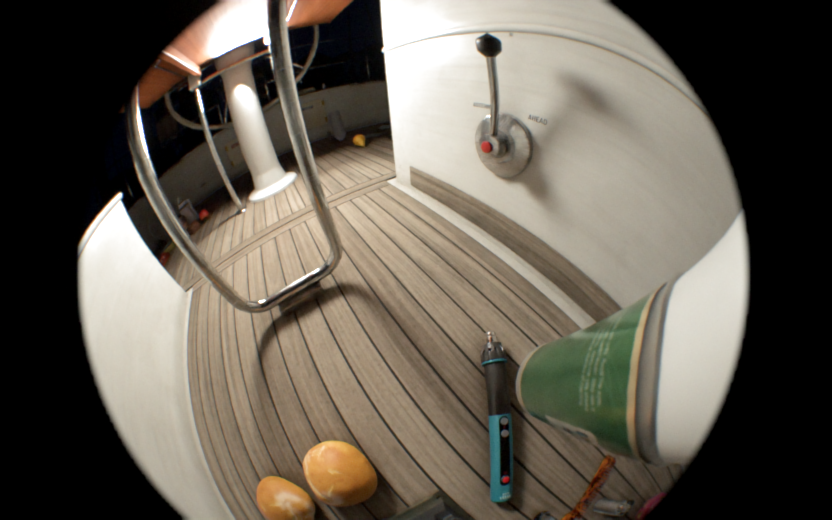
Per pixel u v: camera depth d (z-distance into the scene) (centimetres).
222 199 85.5
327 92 117.3
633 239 18.2
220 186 108.6
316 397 26.1
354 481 15.1
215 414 20.8
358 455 18.8
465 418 23.8
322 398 26.1
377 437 22.6
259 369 28.3
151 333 18.4
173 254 56.7
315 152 108.4
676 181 8.2
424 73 31.8
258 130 54.7
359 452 19.5
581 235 26.5
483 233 47.4
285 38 9.1
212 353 29.1
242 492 11.7
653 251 15.5
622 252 20.7
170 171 66.3
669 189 9.8
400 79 37.9
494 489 14.9
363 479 15.8
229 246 52.4
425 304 36.3
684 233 9.5
